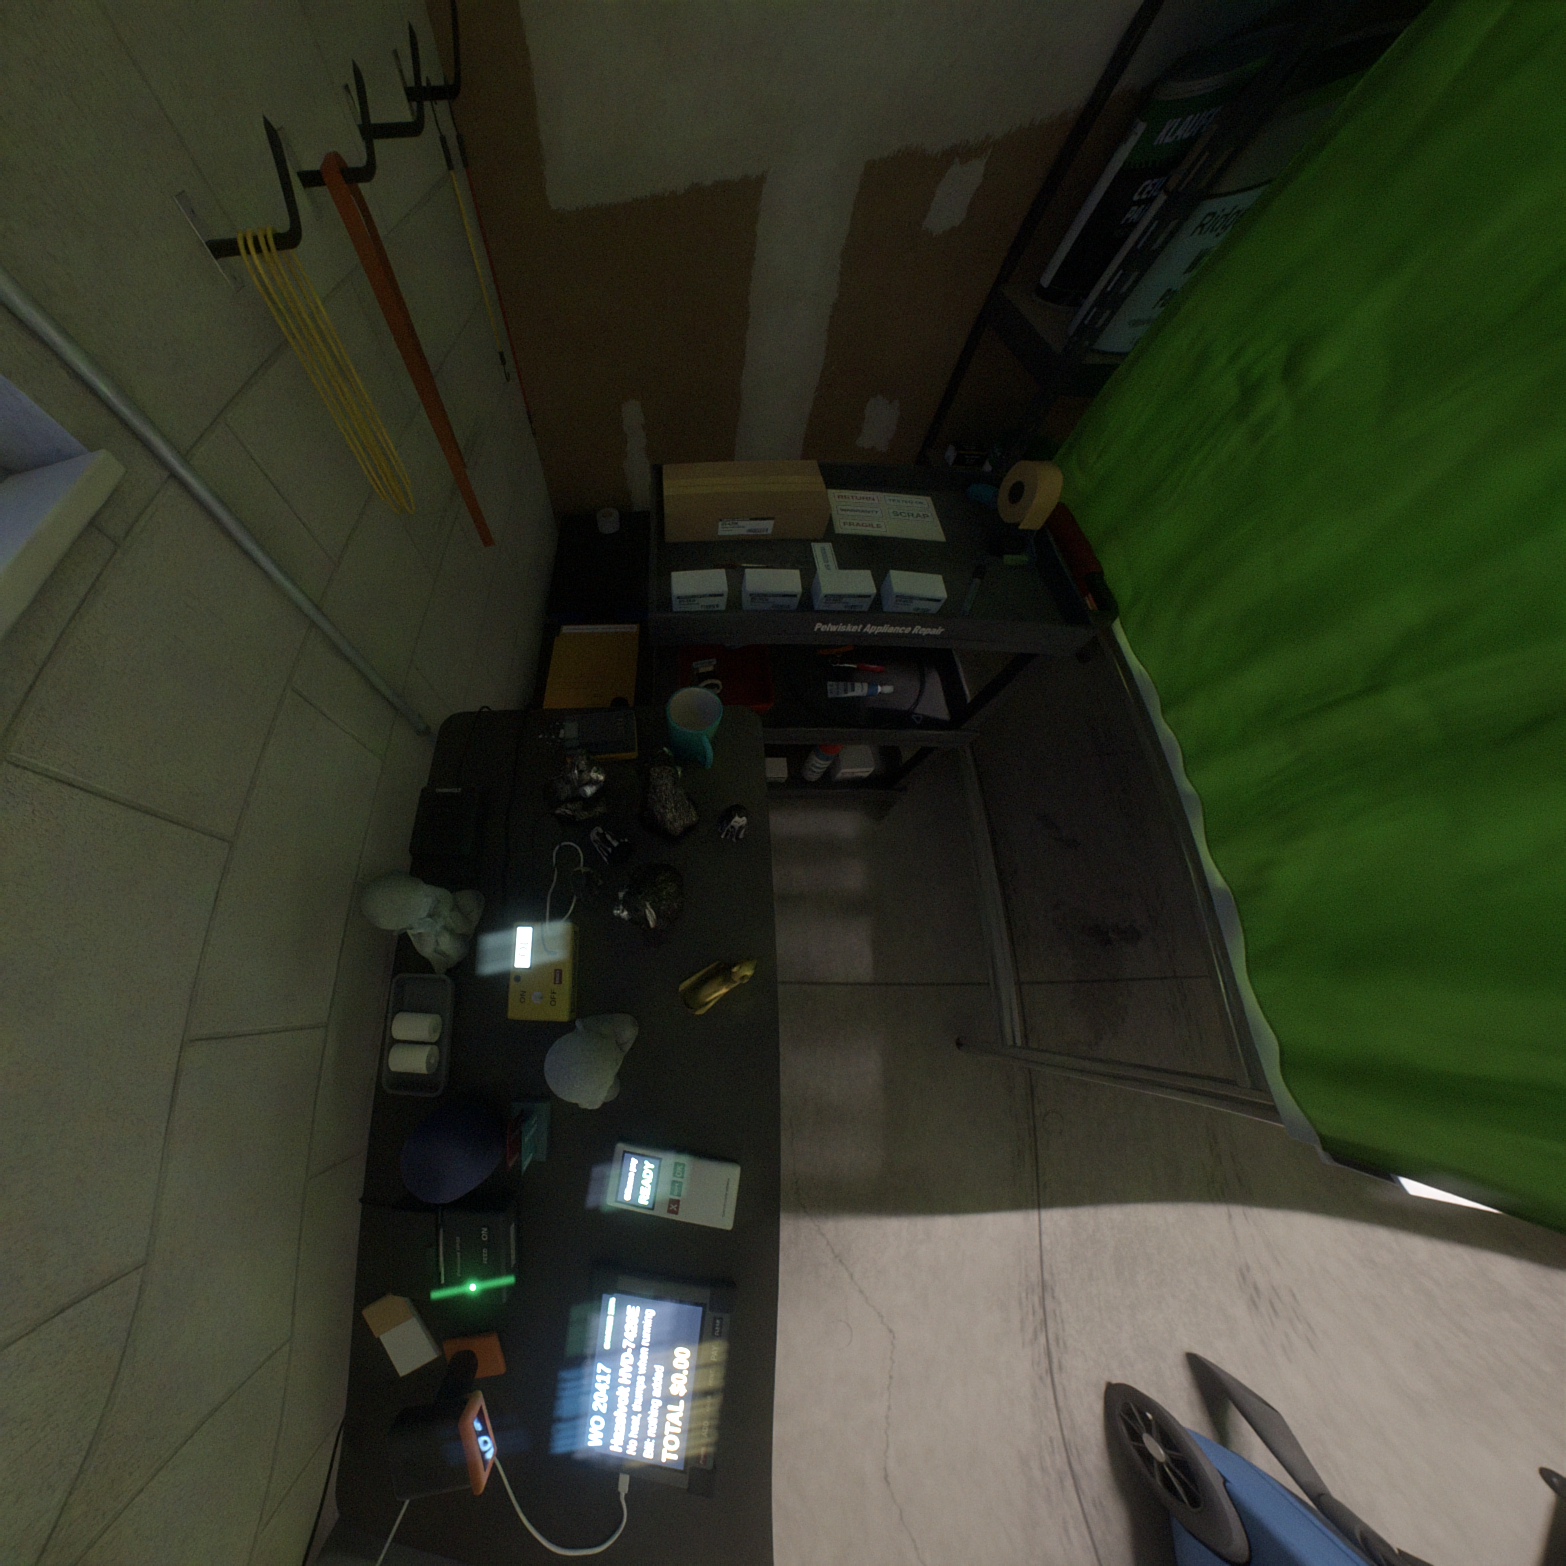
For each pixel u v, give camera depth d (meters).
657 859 0.648
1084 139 0.661
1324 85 0.491
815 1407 0.893
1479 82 0.370
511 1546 0.391
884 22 0.592
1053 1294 0.903
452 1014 0.598
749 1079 0.543
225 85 0.325
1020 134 0.660
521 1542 0.391
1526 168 0.340
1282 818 0.421
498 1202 0.495
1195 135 0.591
